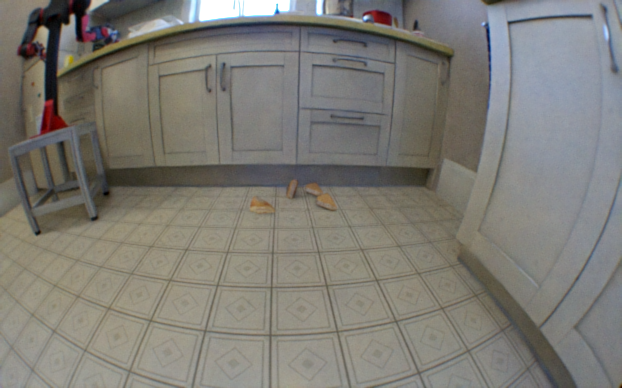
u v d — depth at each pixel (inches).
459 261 23.25
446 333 13.96
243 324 16.47
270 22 31.22
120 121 36.39
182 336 14.16
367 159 43.85
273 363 13.07
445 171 41.87
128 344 11.65
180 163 41.36
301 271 23.55
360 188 47.98
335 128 41.24
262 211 35.89
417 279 21.40
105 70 31.00
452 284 19.74
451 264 23.03
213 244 27.36
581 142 5.62
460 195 36.94
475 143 32.53
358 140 42.45
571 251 6.34
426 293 19.20
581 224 5.69
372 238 29.73
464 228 20.70
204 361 12.38
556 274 7.41
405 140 42.94
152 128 37.80
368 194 44.86
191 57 33.45
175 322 15.37
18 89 21.23
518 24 8.40
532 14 6.08
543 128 9.53
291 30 32.87
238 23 30.61
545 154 9.70
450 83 37.10
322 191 42.18
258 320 17.04
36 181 35.62
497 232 15.67
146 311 15.64
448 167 40.75
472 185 33.35
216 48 33.10
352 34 33.56
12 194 24.94
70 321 10.71
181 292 18.95
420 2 38.28
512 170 13.87
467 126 34.25
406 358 12.60
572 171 6.86
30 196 33.33
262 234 30.32
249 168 45.60
